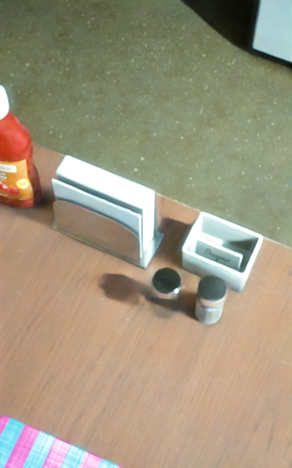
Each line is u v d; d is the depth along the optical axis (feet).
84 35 7.333
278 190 6.414
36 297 3.189
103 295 3.193
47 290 3.206
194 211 3.405
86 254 3.294
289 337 3.095
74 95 6.950
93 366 3.034
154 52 7.218
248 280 3.228
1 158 3.080
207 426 2.910
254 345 3.078
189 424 2.914
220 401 2.959
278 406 2.949
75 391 2.981
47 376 3.013
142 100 6.918
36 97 6.939
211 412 2.937
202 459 2.846
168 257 3.285
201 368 3.028
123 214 2.999
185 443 2.877
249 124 6.774
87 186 3.032
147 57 7.186
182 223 3.373
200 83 7.020
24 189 3.274
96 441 2.881
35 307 3.166
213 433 2.896
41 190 3.426
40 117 6.820
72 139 6.694
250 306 3.166
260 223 6.248
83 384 2.996
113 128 6.755
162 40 7.297
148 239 3.261
